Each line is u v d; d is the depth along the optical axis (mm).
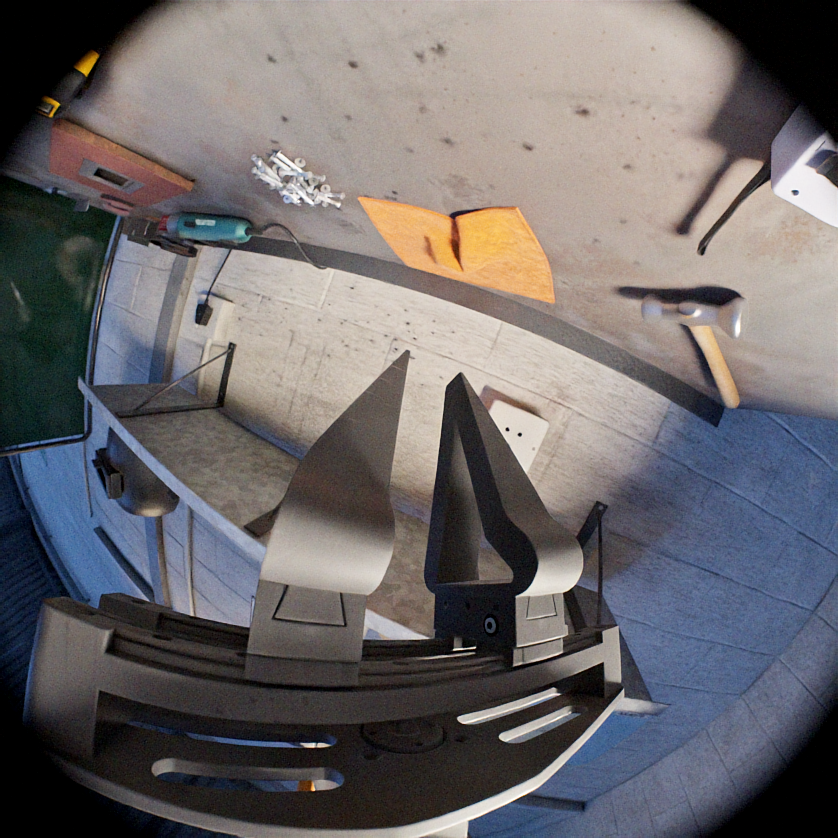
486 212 236
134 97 109
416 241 370
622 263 220
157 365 731
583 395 510
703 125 64
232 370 691
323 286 599
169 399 602
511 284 399
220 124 168
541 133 123
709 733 462
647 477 496
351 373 612
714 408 406
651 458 490
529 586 57
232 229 439
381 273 521
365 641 67
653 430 483
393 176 229
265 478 497
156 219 538
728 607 464
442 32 73
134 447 368
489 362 543
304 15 66
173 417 534
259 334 657
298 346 634
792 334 139
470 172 190
